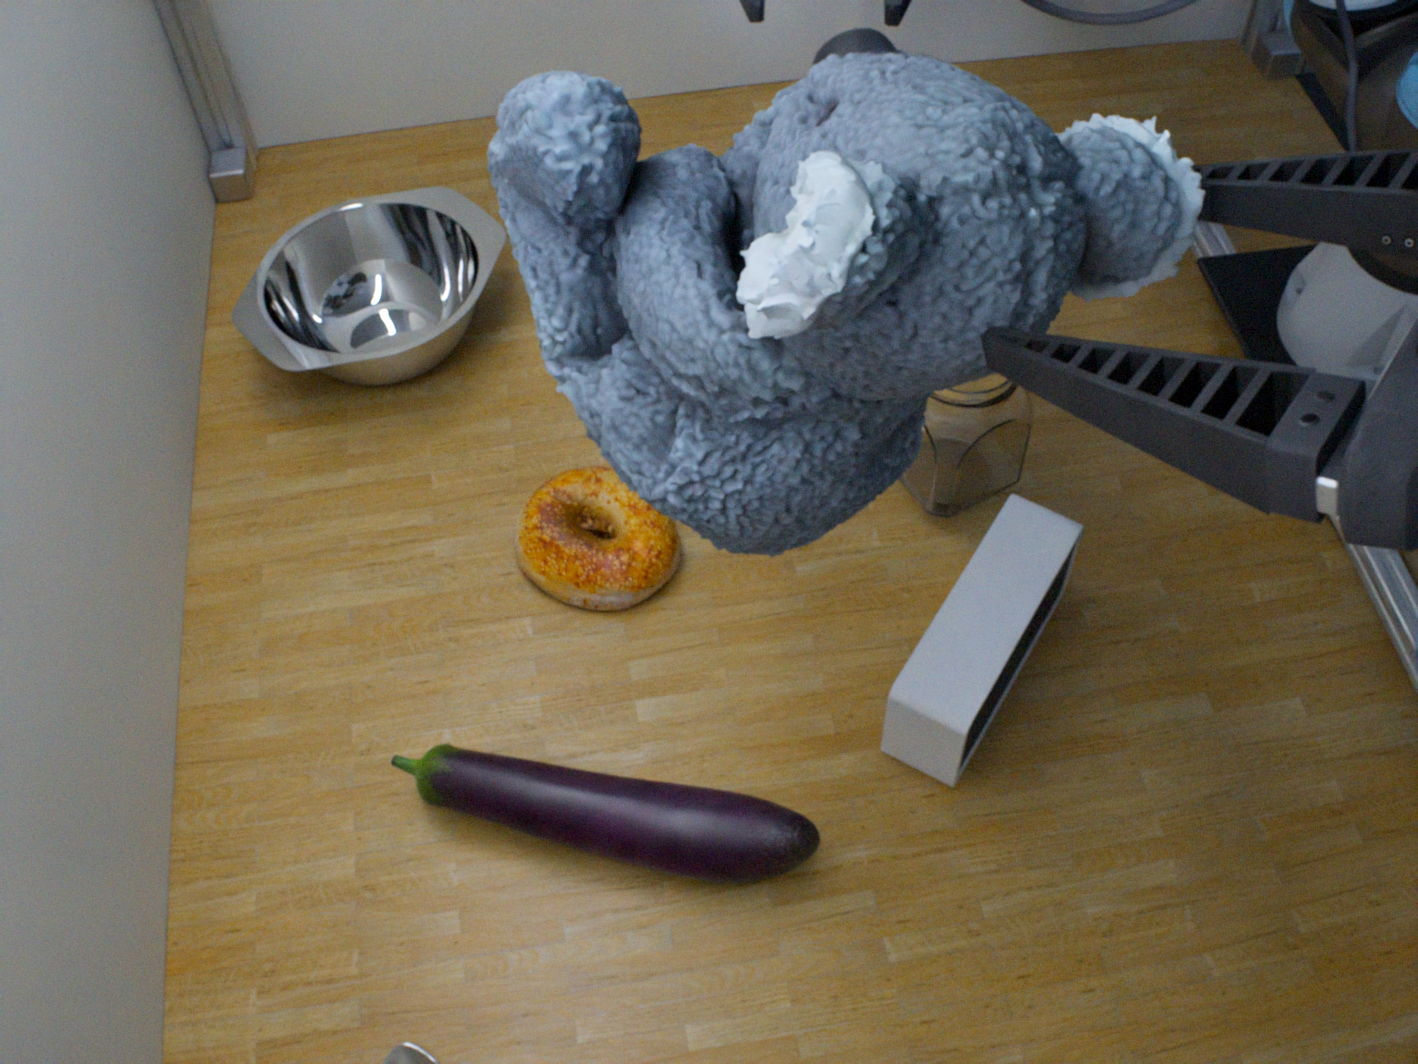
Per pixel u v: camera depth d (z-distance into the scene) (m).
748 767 0.767
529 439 0.903
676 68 1.090
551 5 1.026
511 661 0.807
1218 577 0.835
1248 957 0.700
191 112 1.000
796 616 0.823
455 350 0.949
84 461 0.698
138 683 0.731
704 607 0.827
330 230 0.946
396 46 1.029
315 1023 0.686
